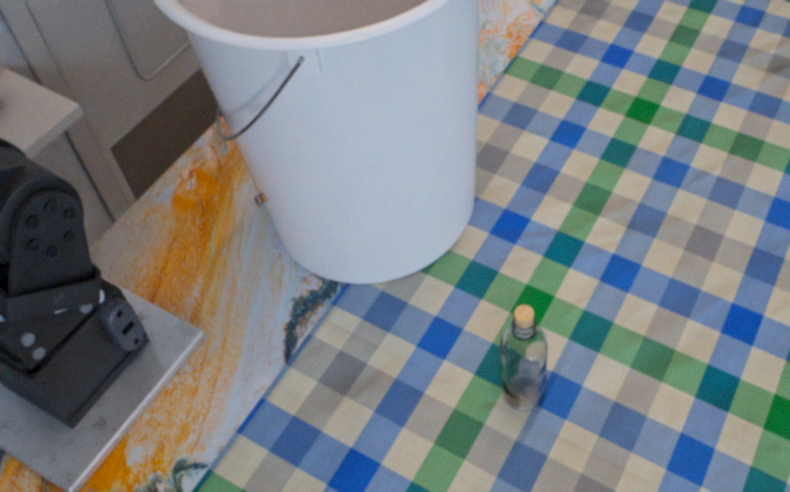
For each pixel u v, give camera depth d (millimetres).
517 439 656
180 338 711
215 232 795
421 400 680
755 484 629
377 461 648
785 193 805
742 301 730
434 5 543
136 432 670
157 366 695
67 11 1608
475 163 764
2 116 1436
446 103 635
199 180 837
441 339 715
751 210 793
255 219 804
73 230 598
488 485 634
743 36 951
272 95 574
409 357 705
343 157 619
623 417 666
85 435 658
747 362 693
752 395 675
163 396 689
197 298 749
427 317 729
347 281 749
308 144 608
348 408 677
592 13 984
